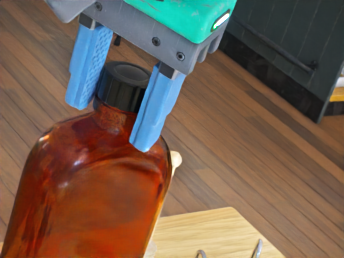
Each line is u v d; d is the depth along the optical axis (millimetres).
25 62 3043
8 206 2226
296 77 3458
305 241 2547
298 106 3453
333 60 3306
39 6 3577
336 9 3282
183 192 2577
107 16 419
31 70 3000
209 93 3322
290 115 3382
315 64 3371
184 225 758
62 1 350
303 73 3428
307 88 3418
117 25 418
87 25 437
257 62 3619
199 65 3553
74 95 468
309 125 3352
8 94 2784
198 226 764
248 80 3578
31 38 3251
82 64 454
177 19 397
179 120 3018
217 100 3285
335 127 3419
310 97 3402
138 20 410
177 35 403
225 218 791
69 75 3063
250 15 3641
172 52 409
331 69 3316
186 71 411
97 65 463
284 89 3508
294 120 3350
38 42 3238
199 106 3181
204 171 2738
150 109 444
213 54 3723
